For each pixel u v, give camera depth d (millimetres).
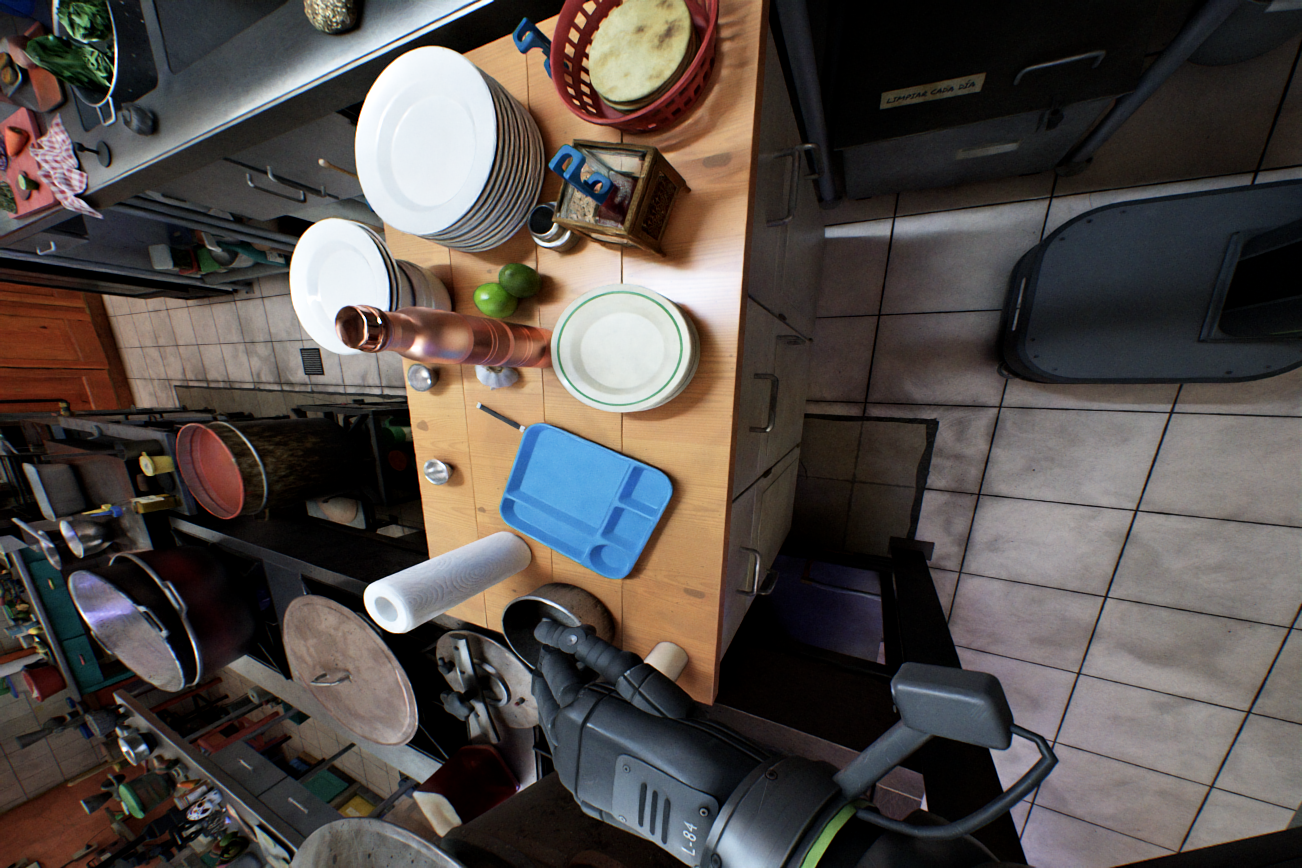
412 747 1206
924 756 581
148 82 968
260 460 1304
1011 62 744
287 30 690
